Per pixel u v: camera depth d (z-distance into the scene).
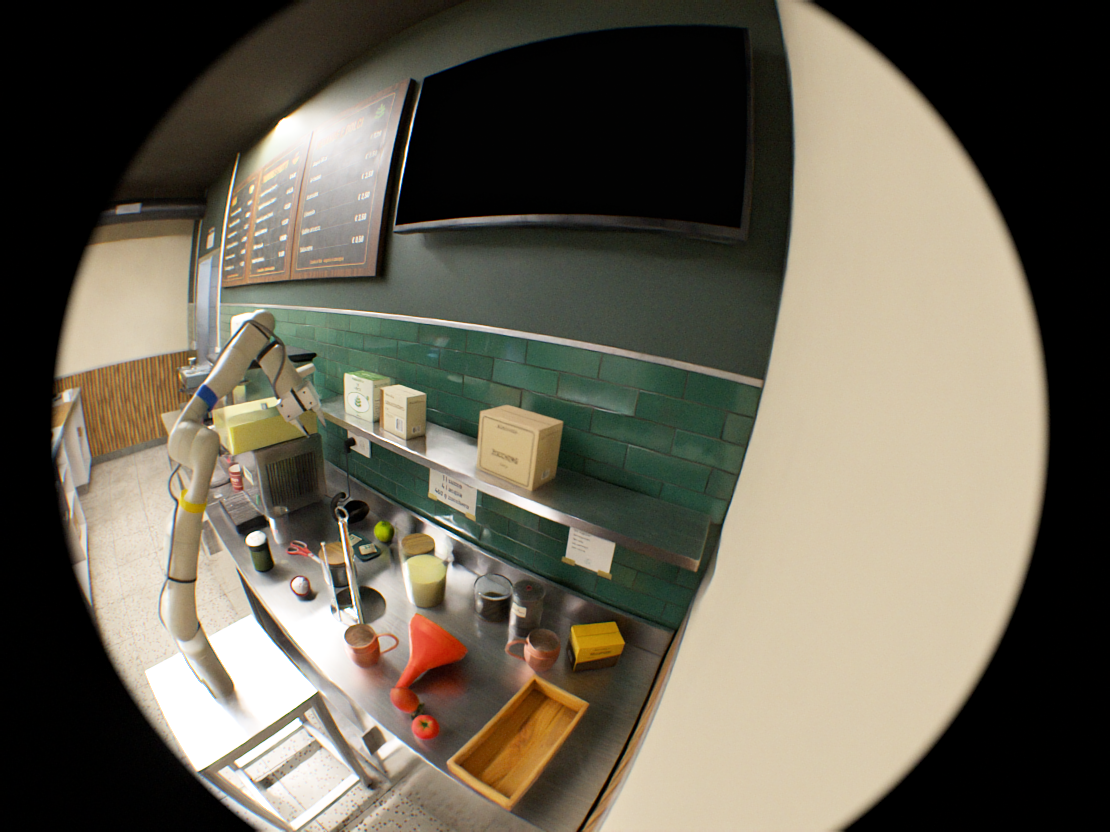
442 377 1.098
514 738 0.634
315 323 1.405
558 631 0.981
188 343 3.091
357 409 1.091
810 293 0.324
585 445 0.921
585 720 0.706
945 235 0.063
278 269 1.470
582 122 0.663
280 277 1.469
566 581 1.043
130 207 1.516
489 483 0.818
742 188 0.561
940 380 0.071
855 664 0.074
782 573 0.200
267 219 1.491
